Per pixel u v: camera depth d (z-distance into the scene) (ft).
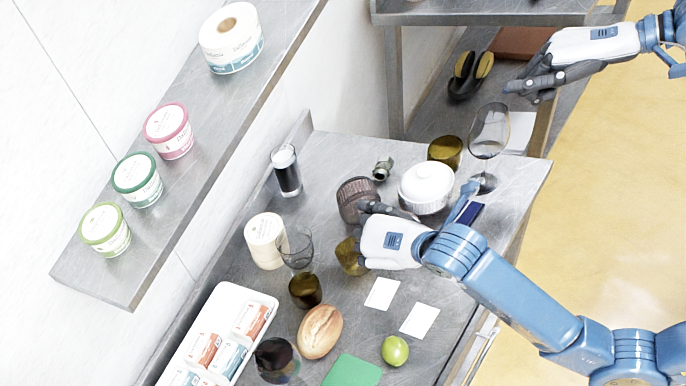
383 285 4.447
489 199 4.327
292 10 3.690
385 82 6.697
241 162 5.059
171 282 4.976
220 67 3.709
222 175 4.916
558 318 3.216
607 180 6.622
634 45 3.211
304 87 5.363
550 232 6.693
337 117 6.122
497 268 3.085
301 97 5.394
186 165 3.590
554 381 6.085
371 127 6.909
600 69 3.338
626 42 3.210
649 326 5.881
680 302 5.838
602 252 6.353
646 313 5.938
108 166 3.850
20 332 3.845
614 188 6.554
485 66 6.760
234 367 4.658
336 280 4.659
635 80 6.917
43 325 3.985
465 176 4.489
